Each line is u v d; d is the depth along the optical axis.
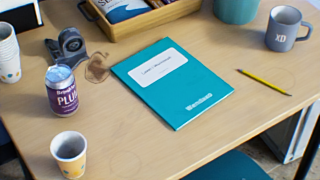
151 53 1.270
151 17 1.305
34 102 1.170
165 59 1.255
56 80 1.055
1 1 1.247
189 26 1.354
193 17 1.380
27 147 1.082
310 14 1.390
